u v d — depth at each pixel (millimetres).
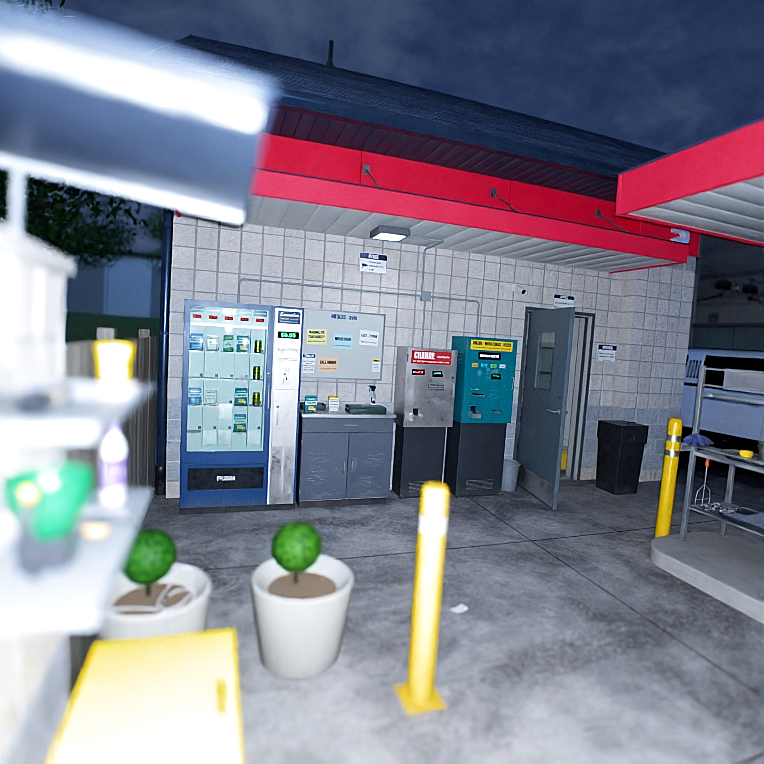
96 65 726
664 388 6024
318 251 4677
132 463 3180
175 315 4313
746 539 4204
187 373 3947
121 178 1374
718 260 9086
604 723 1995
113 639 1888
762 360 6680
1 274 1049
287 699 2048
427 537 2004
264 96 765
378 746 1828
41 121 1019
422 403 4811
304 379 4751
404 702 2063
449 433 5224
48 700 1376
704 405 7336
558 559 3638
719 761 1796
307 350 4699
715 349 7436
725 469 6960
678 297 5964
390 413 4641
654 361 5931
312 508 4432
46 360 1351
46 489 960
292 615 2087
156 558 2038
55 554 997
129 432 3049
